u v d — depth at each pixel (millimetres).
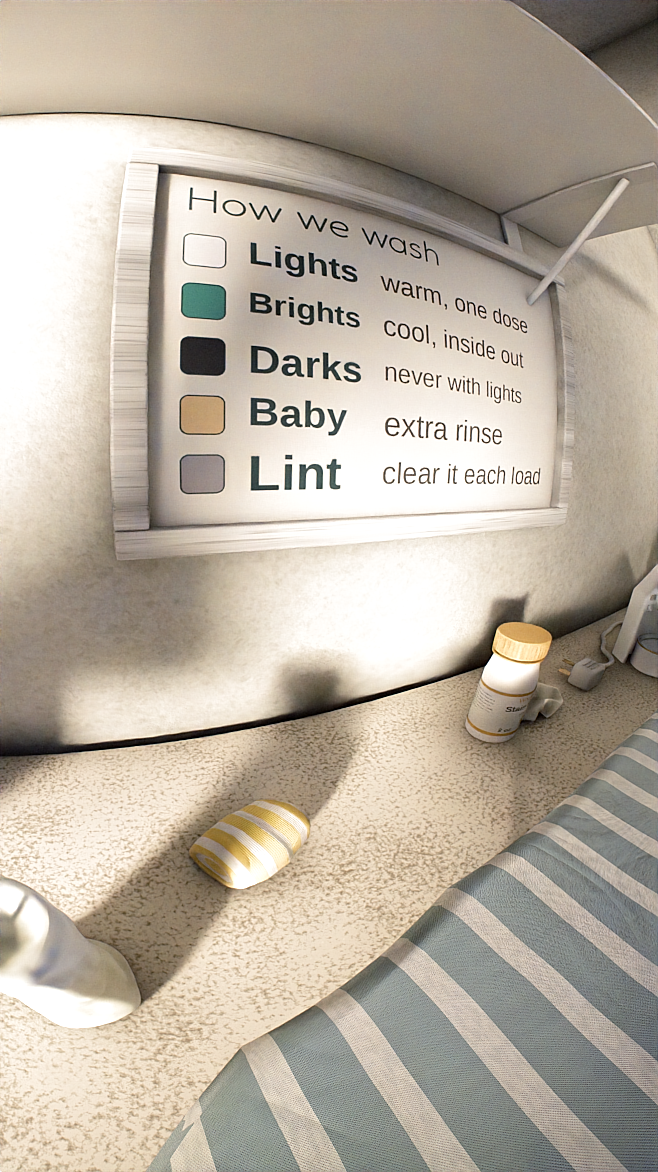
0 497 223
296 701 321
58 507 235
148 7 60
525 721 269
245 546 253
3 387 210
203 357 231
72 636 254
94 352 221
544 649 231
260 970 90
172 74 133
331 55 108
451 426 296
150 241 196
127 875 152
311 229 230
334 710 317
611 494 415
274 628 297
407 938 56
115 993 61
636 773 93
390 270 253
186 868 160
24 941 52
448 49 78
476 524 311
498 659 251
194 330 226
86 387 225
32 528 233
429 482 299
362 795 215
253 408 247
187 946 106
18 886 70
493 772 218
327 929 115
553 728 252
